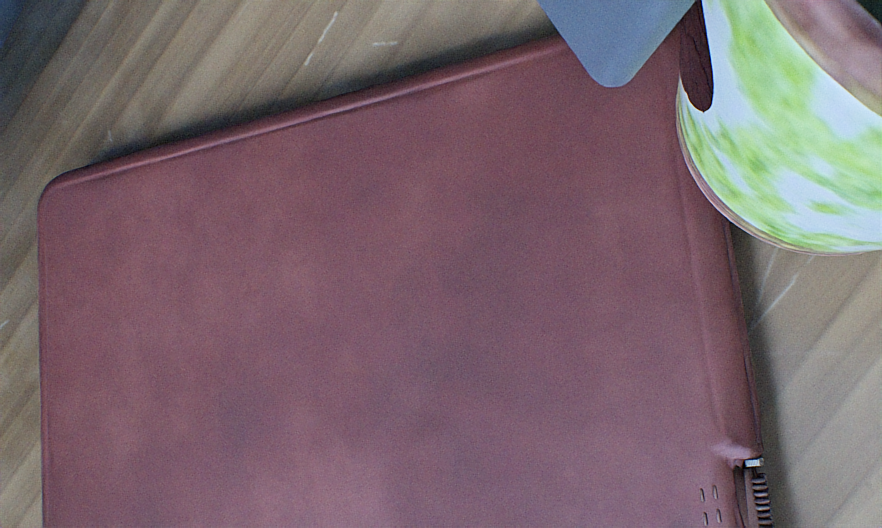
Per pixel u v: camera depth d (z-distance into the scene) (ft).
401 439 0.561
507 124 0.562
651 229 0.518
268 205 0.625
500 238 0.553
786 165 0.255
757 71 0.221
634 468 0.504
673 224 0.513
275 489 0.592
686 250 0.509
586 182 0.536
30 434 0.745
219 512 0.607
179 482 0.623
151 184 0.669
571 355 0.526
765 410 0.524
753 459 0.492
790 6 0.184
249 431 0.606
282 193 0.622
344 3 0.678
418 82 0.592
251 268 0.622
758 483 0.499
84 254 0.686
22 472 0.743
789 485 0.513
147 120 0.740
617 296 0.520
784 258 0.530
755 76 0.224
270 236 0.620
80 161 0.763
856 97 0.185
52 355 0.686
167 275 0.650
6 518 0.744
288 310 0.606
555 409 0.525
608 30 0.213
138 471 0.638
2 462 0.753
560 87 0.551
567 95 0.548
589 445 0.514
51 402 0.680
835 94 0.191
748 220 0.347
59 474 0.668
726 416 0.489
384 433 0.566
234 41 0.715
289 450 0.592
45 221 0.707
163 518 0.625
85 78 0.774
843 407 0.508
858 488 0.499
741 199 0.326
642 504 0.499
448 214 0.569
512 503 0.527
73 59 0.783
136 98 0.748
